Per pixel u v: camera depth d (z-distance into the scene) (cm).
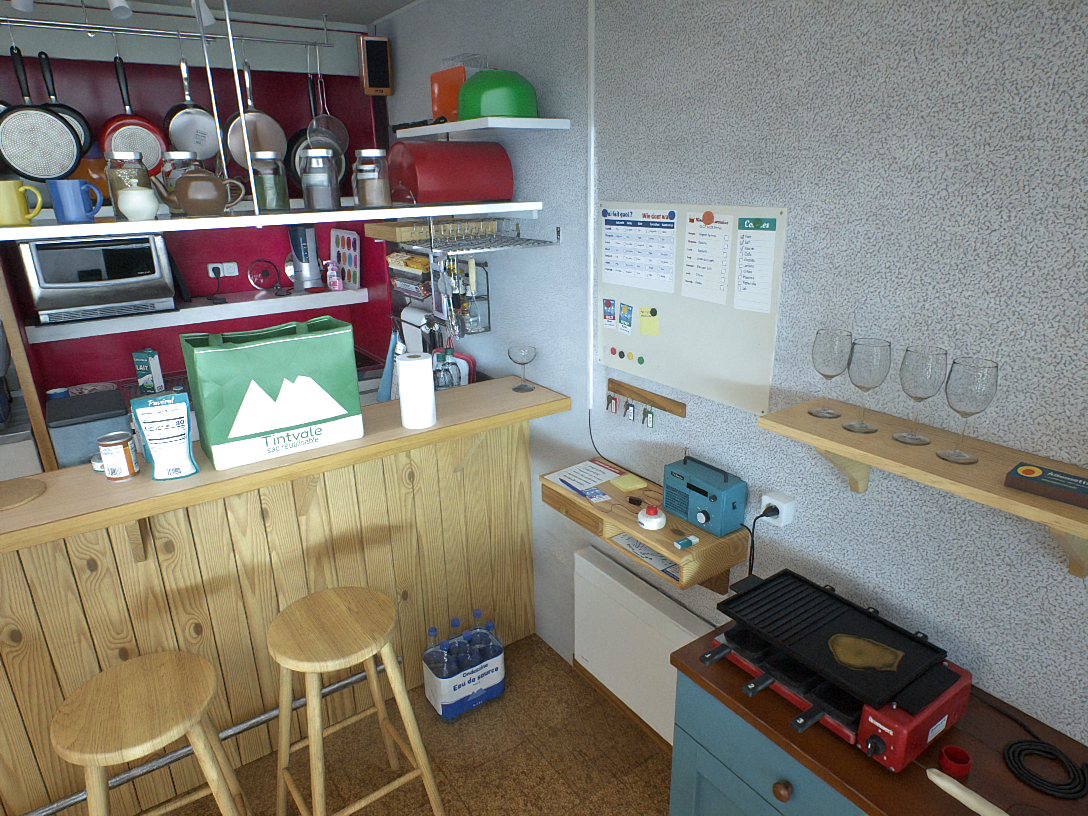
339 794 214.6
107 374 333.5
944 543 135.3
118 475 172.2
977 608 132.6
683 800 155.8
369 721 243.1
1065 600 119.6
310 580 221.8
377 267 344.3
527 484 263.7
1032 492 104.5
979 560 130.4
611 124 188.1
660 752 227.6
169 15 262.4
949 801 111.4
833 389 148.6
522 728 238.6
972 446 122.5
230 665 213.9
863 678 121.6
